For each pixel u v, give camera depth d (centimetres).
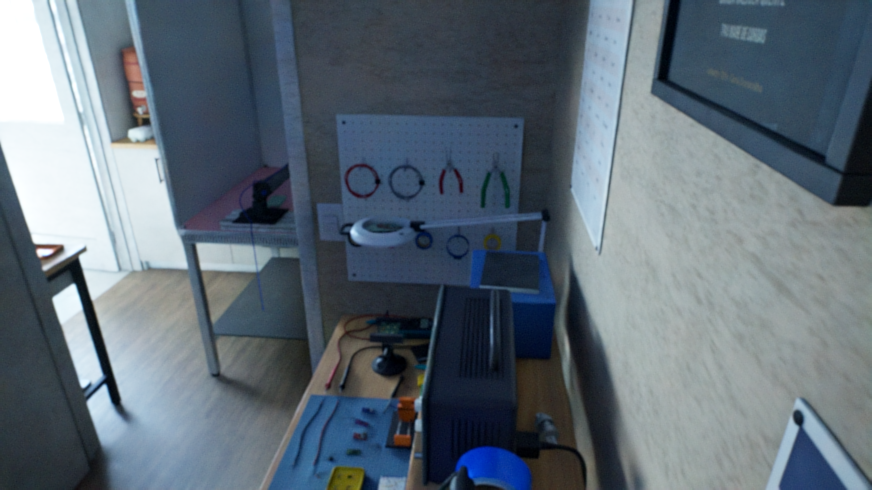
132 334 314.0
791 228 32.4
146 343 306.0
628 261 68.3
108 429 245.4
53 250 220.7
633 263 66.1
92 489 215.7
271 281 323.1
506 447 70.1
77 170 355.0
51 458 202.9
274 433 243.6
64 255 221.6
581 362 96.9
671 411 51.2
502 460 66.2
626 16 72.1
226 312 291.4
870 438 25.3
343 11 144.3
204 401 262.6
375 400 142.8
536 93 148.8
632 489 62.8
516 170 155.8
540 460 78.8
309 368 286.2
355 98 153.3
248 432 244.1
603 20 86.9
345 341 167.4
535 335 98.5
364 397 143.8
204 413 255.1
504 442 69.8
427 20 143.5
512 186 157.8
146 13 218.4
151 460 229.2
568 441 82.2
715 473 41.4
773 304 34.1
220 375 280.6
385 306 180.4
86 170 353.7
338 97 153.6
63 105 337.4
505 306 88.3
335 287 179.0
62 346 212.1
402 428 132.0
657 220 57.5
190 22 250.3
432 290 176.5
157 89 227.6
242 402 262.1
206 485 217.7
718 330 41.8
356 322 177.2
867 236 26.0
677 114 52.7
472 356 76.5
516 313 97.0
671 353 51.8
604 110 83.5
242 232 242.8
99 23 336.9
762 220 35.8
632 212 67.4
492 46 144.8
